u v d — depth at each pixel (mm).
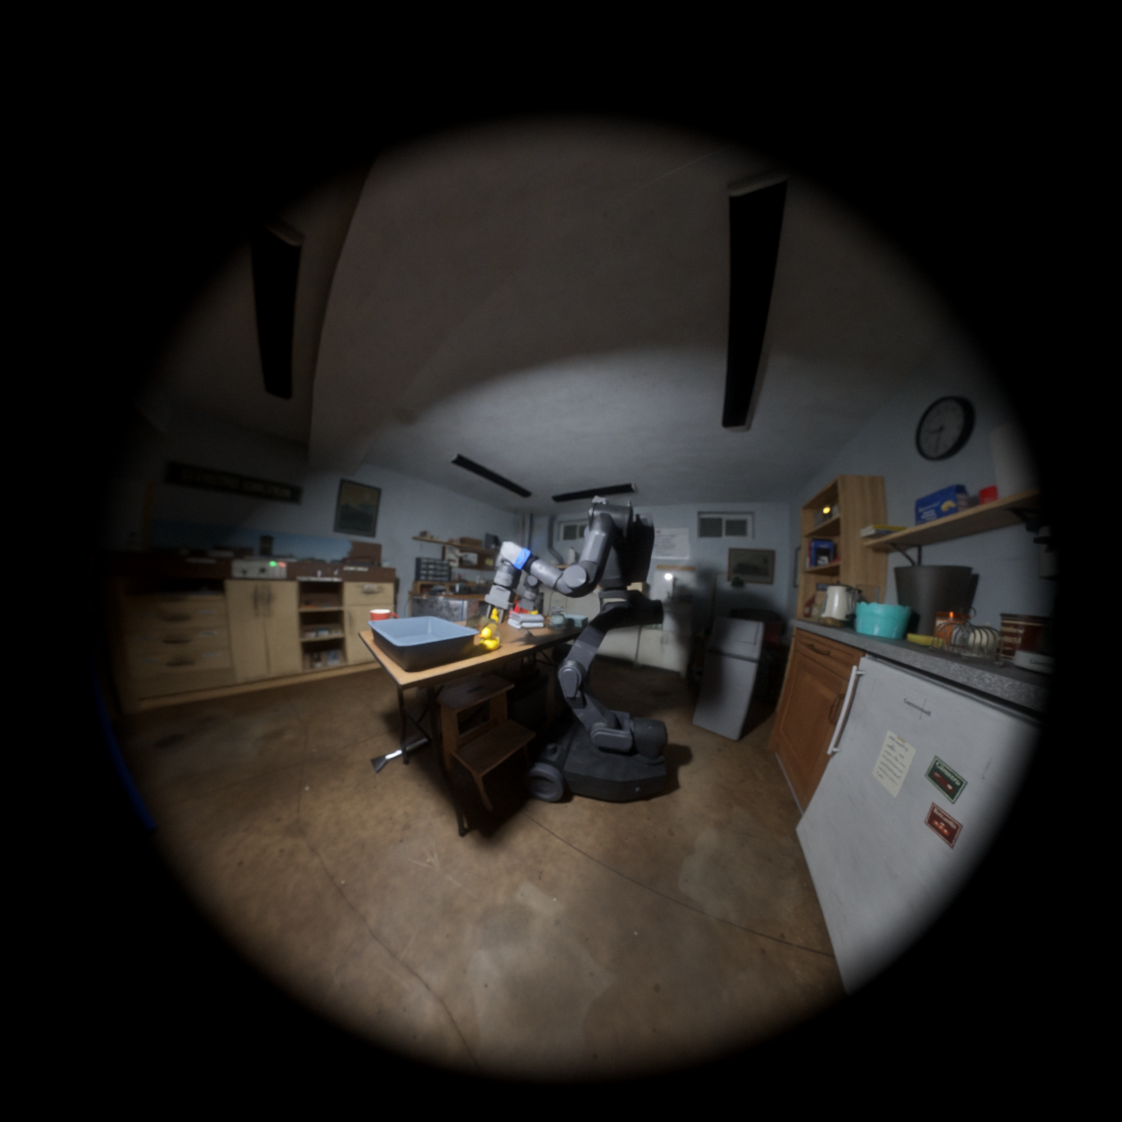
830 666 655
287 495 1304
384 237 239
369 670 1743
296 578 1186
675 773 975
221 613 775
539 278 516
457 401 1219
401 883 379
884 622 471
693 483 2178
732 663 1254
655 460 1866
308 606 1324
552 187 193
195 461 667
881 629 478
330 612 1764
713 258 366
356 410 935
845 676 554
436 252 314
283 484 1257
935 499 367
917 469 500
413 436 1559
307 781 578
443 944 263
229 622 818
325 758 726
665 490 2472
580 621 1343
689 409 1169
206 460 729
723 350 716
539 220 267
